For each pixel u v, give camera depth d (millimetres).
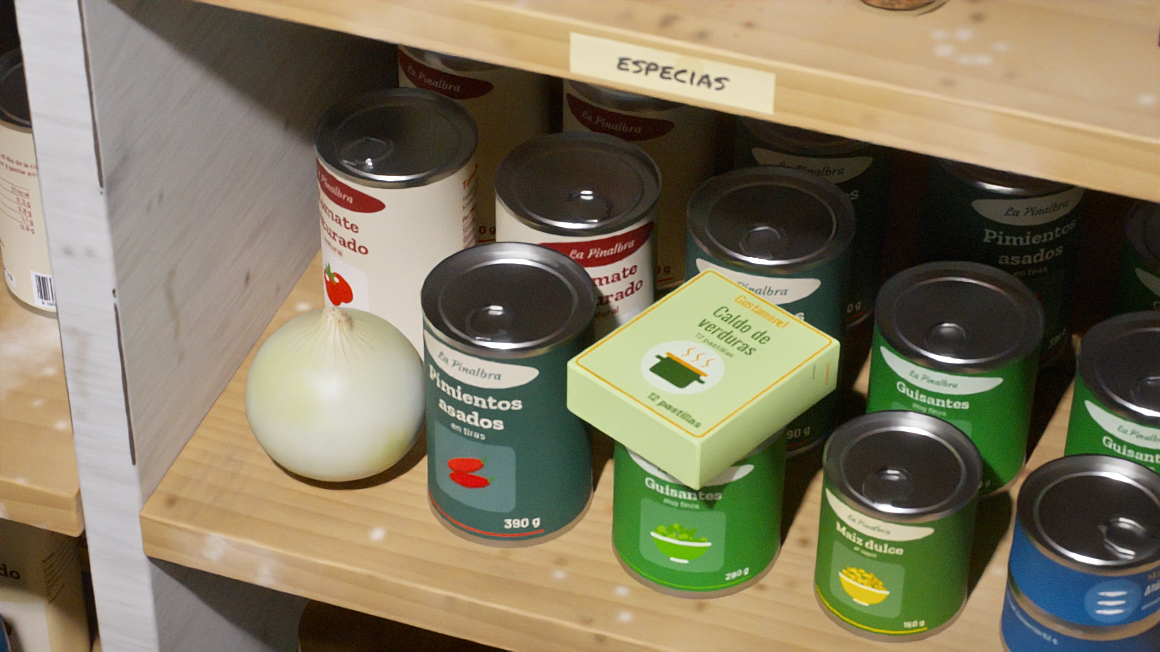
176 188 1232
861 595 1201
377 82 1442
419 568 1244
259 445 1303
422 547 1254
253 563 1263
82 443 1259
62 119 1146
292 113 1342
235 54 1262
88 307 1206
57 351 1352
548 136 1300
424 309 1204
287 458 1250
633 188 1277
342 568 1245
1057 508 1177
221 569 1272
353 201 1284
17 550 1539
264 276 1353
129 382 1230
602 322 1281
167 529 1268
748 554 1224
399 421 1247
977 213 1288
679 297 1219
